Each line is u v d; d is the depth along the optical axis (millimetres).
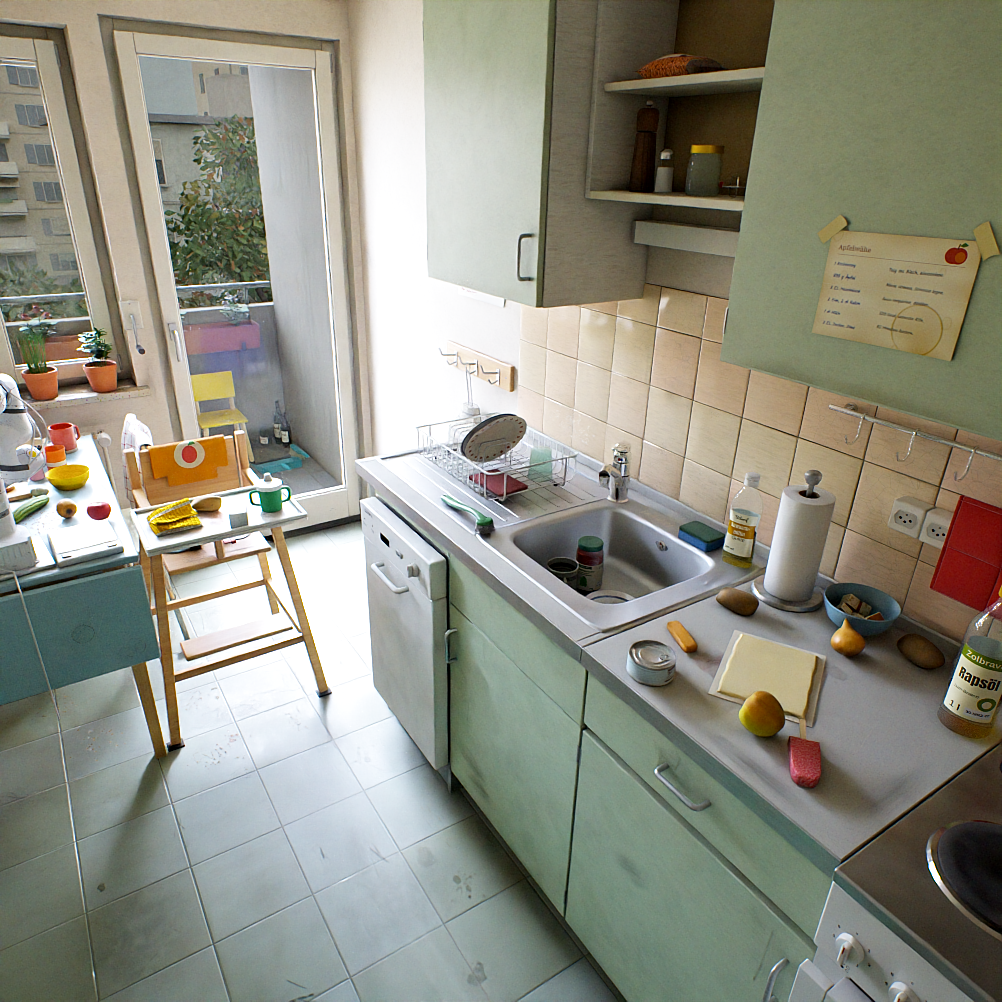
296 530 3703
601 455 2150
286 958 1736
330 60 2947
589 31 1515
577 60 1525
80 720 2447
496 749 1848
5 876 1917
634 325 1918
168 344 3015
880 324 1025
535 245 1654
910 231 967
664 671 1272
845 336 1073
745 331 1223
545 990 1682
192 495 2487
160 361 3076
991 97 859
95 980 1681
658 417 1916
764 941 1156
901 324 1000
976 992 823
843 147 1018
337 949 1759
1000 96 851
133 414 2755
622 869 1466
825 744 1163
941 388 977
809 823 1023
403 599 2043
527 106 1573
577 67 1531
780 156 1101
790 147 1085
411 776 2256
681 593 1564
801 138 1067
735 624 1462
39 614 1876
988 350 920
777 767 1117
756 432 1661
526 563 1666
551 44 1483
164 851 1995
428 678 2012
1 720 2439
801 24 1031
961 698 1166
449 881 1931
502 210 1732
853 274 1043
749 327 1215
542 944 1781
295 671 2703
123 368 3073
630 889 1457
